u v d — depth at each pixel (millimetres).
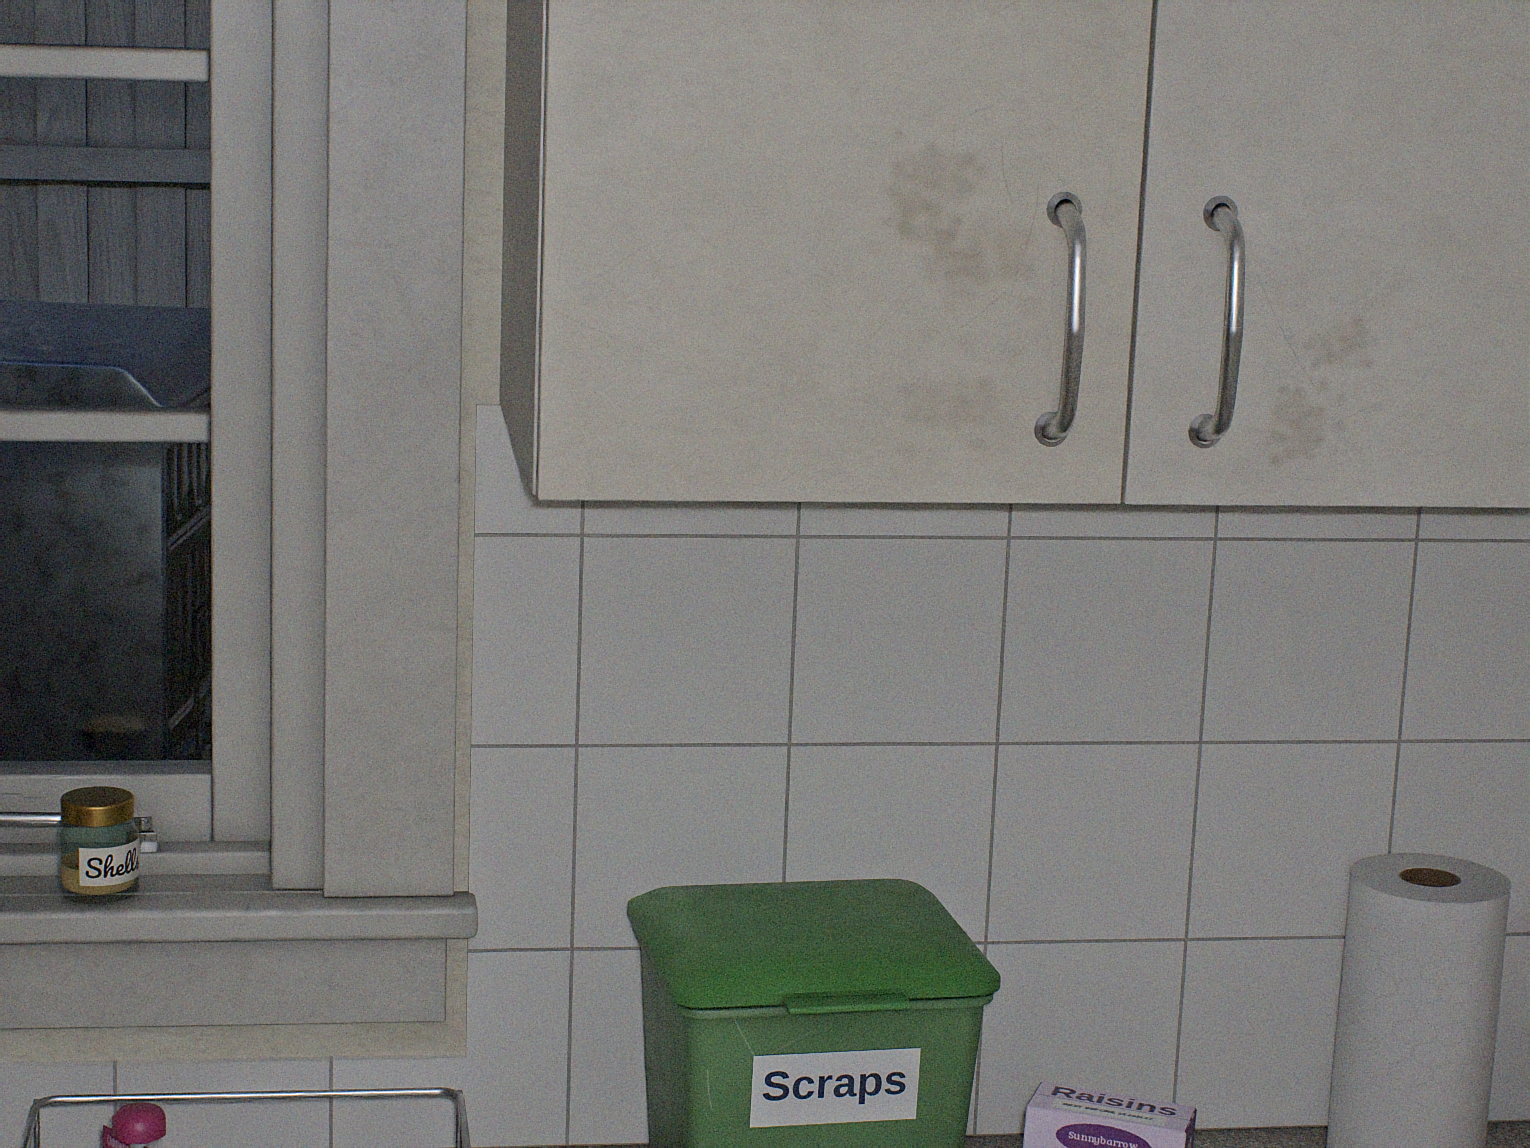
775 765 2112
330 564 2022
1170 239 1733
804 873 2133
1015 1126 2202
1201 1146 2197
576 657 2073
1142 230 1731
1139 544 2115
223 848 2122
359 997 2097
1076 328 1689
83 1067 2087
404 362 1999
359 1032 2119
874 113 1691
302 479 2024
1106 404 1750
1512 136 1750
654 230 1688
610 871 2111
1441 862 2131
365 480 2013
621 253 1688
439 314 1995
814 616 2091
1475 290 1768
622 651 2076
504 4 1973
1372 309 1761
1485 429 1788
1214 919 2188
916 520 2086
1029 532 2101
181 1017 2081
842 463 1735
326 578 2024
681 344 1705
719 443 1721
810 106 1685
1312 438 1773
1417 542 2145
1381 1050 2081
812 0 1672
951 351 1729
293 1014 2092
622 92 1668
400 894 2082
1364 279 1756
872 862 2139
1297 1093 2230
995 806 2143
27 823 2095
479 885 2099
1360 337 1764
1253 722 2158
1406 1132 2084
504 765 2082
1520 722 2189
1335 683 2160
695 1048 1894
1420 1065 2071
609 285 1691
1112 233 1727
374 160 1966
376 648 2040
